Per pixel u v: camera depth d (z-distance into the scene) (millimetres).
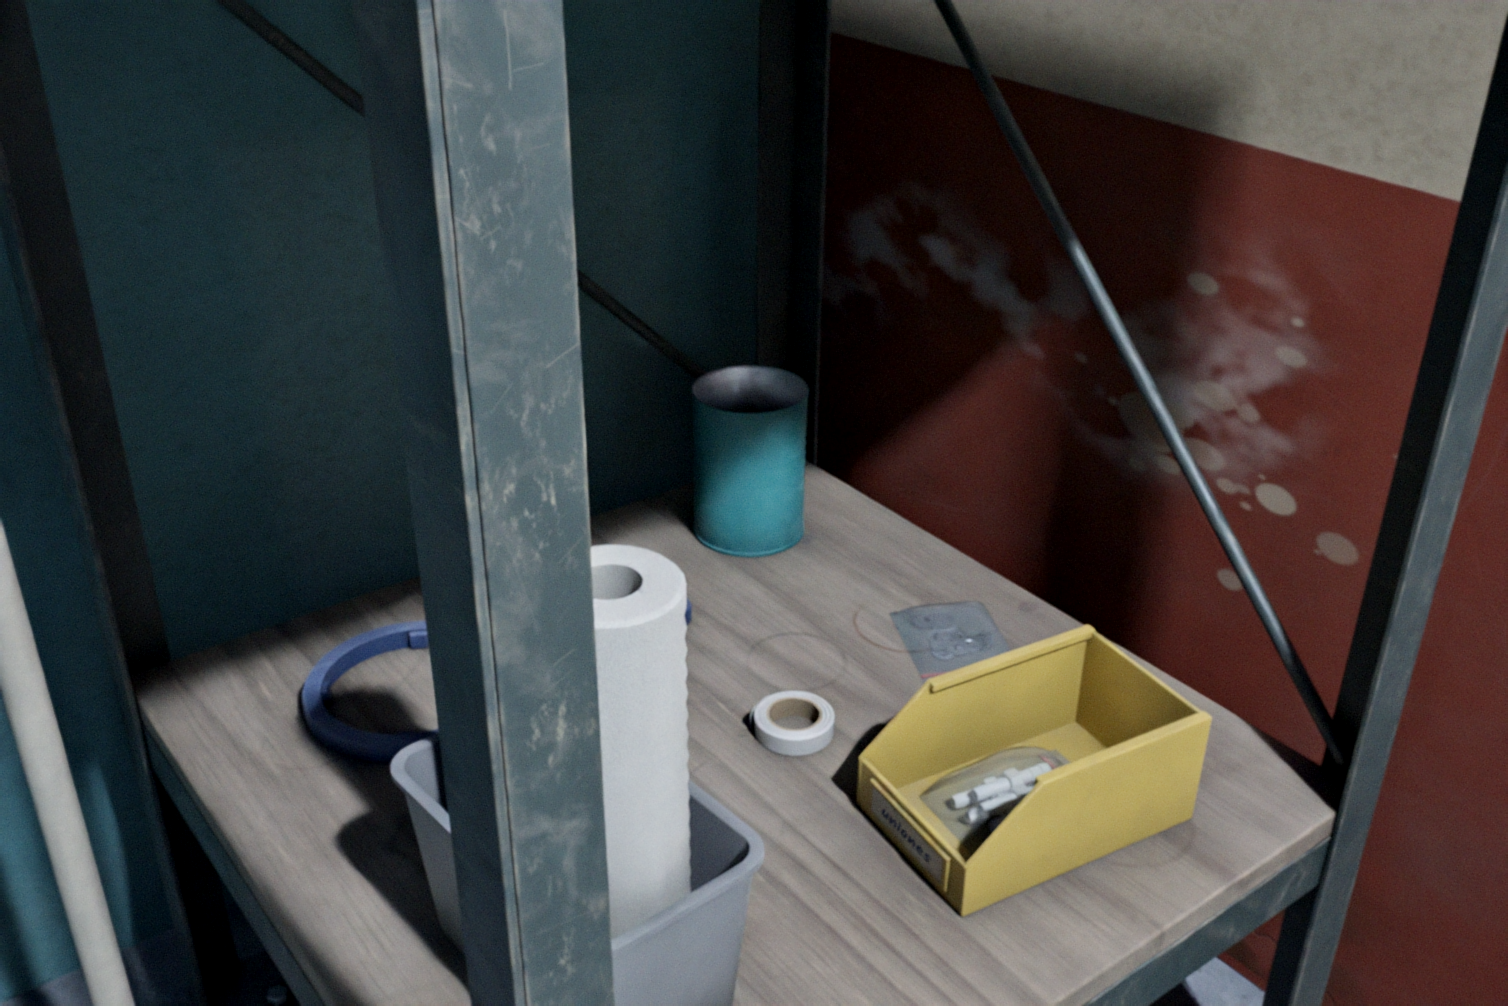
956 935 784
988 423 1196
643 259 1201
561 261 385
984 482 1221
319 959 765
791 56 1113
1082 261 935
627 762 618
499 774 443
